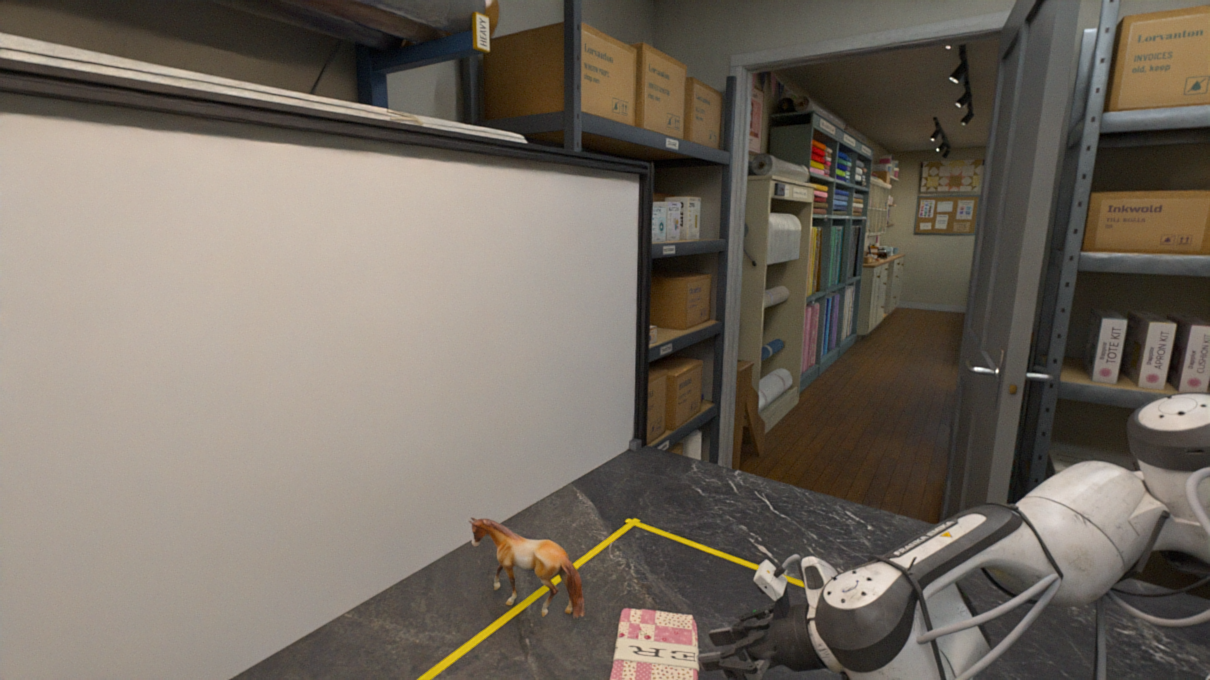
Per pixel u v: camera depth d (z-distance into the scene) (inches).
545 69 65.08
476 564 43.93
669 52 106.01
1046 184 48.75
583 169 53.78
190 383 29.55
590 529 49.02
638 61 74.44
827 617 22.83
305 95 39.70
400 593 40.46
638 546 46.52
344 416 36.79
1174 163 71.16
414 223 39.41
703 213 106.87
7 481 24.42
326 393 35.62
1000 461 53.53
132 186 26.72
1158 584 77.91
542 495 54.30
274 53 52.24
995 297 64.70
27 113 23.67
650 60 75.69
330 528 36.88
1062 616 38.61
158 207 27.62
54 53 28.57
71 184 25.01
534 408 51.93
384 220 37.53
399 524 41.24
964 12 80.66
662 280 95.93
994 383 56.75
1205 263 58.35
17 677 25.39
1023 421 83.78
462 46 49.92
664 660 33.43
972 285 81.16
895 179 330.33
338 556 37.57
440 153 40.50
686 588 41.25
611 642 35.91
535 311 50.55
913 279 362.24
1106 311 70.13
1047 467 73.24
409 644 35.61
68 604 26.55
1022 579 23.89
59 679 26.59
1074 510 24.62
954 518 25.25
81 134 25.09
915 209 356.01
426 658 34.49
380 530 39.99
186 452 29.76
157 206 27.58
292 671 33.42
